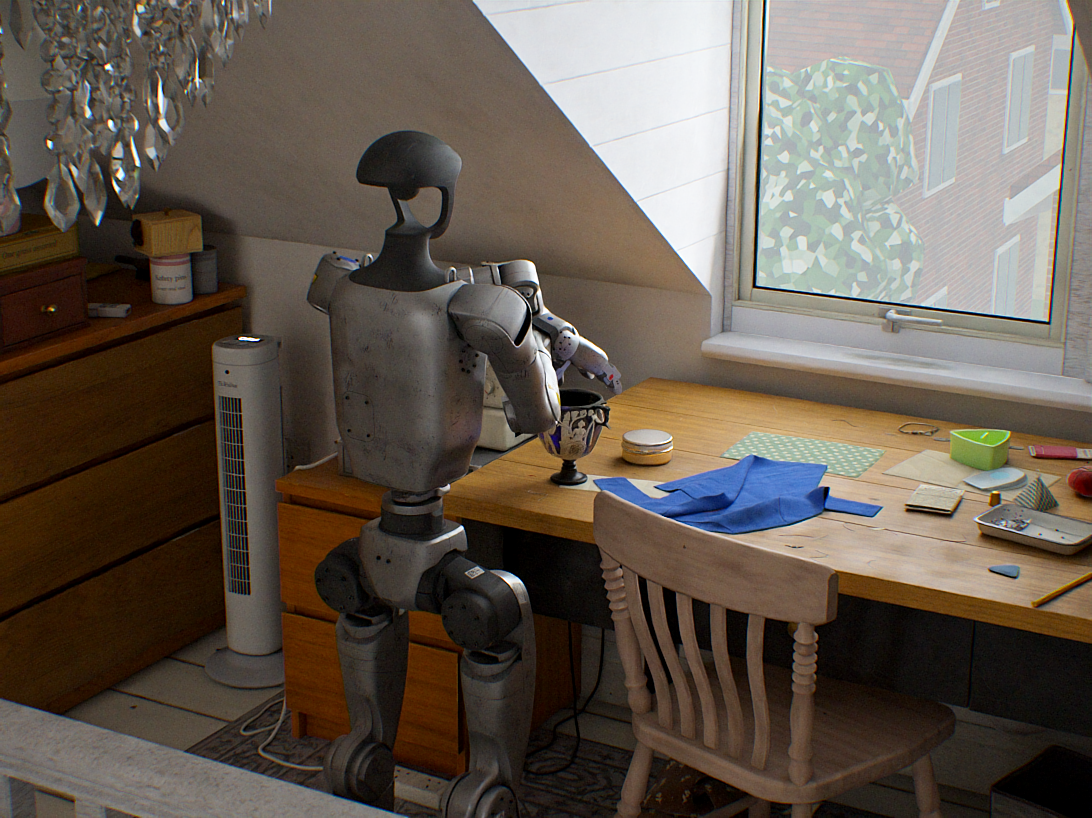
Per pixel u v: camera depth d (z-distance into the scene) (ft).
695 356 11.870
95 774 5.351
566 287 12.202
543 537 9.711
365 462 8.612
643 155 10.583
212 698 12.839
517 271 9.216
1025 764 10.349
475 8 8.851
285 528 11.723
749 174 11.628
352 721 9.476
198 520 13.300
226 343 12.596
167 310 12.660
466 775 9.025
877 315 11.452
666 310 11.888
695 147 11.175
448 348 8.237
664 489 9.785
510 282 9.204
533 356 8.355
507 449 11.450
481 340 8.201
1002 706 8.697
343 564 8.958
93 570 12.584
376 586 8.779
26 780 5.500
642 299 11.952
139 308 12.697
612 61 10.091
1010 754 11.441
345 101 10.425
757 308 11.774
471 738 8.983
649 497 9.669
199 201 12.926
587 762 11.940
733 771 8.748
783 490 9.784
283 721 12.472
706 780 11.115
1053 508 9.562
